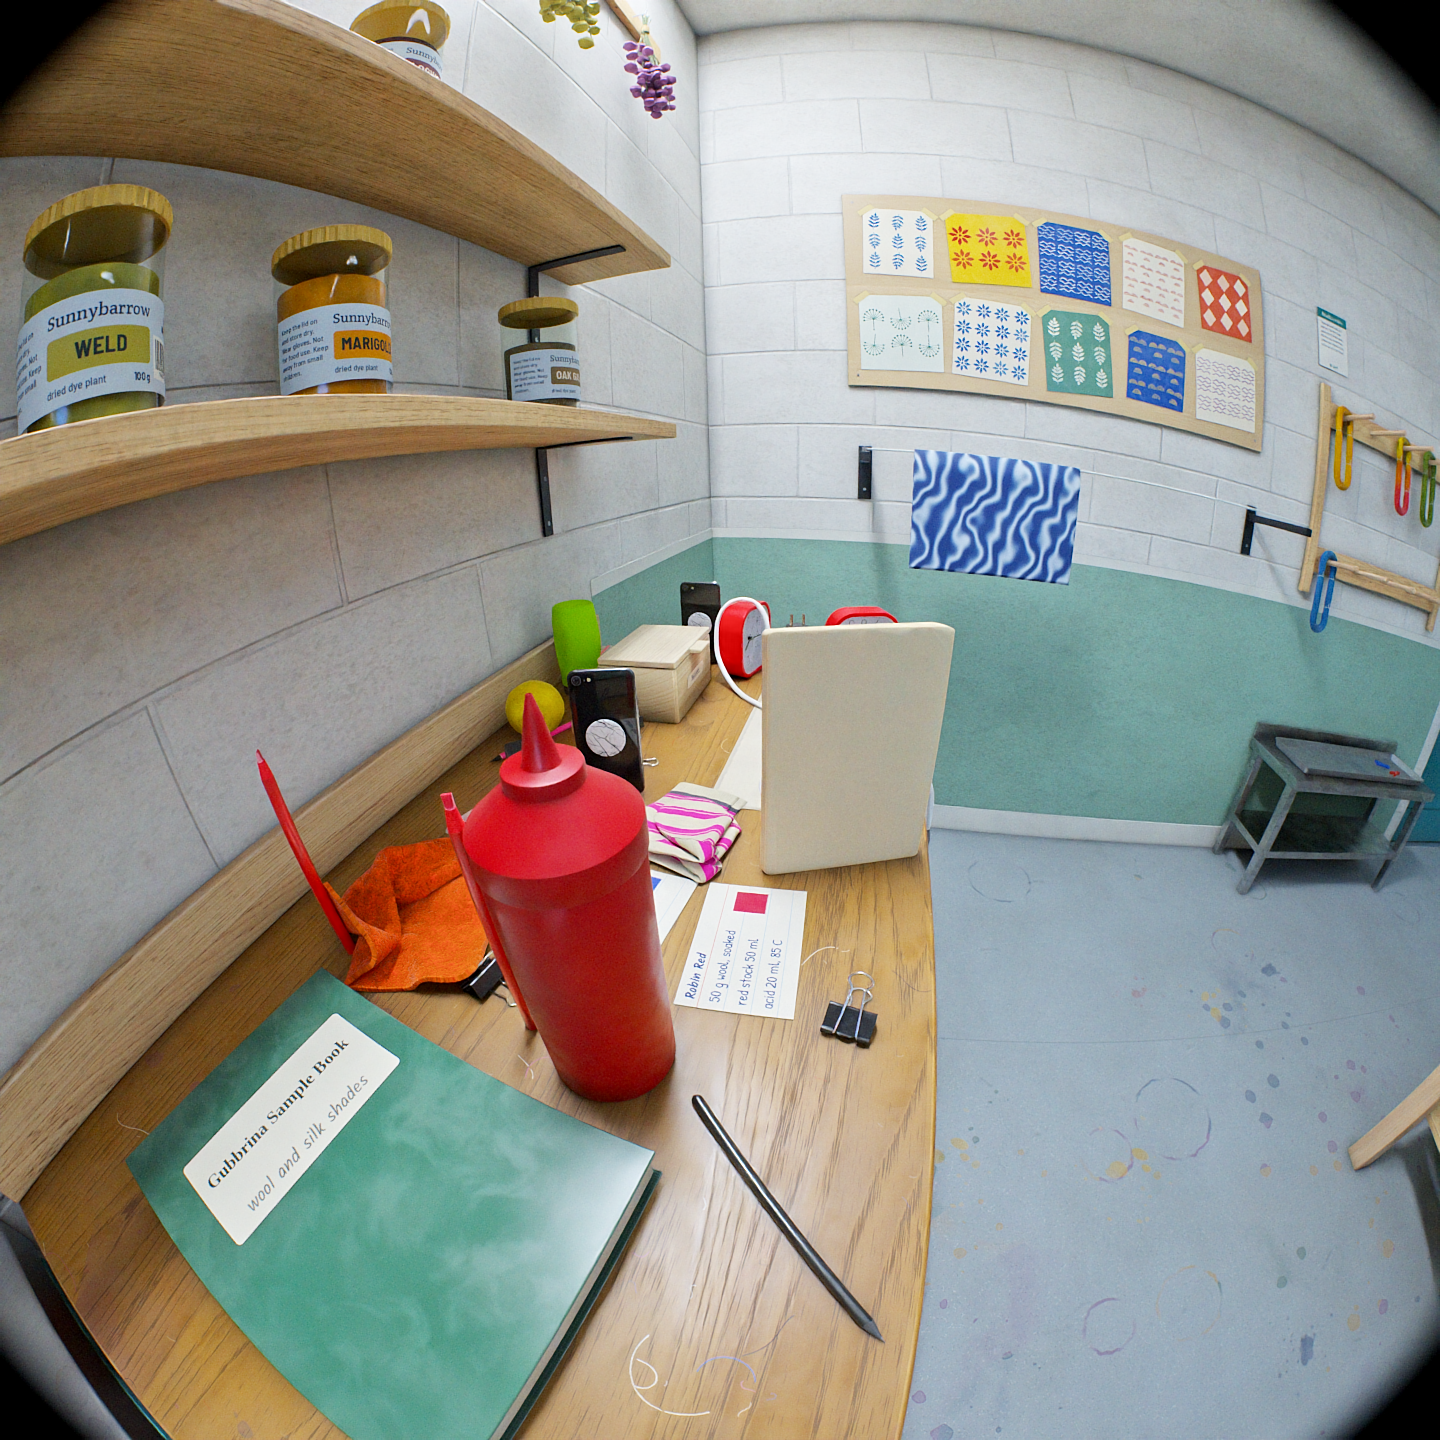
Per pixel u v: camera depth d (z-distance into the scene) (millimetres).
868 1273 179
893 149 988
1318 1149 557
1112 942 1346
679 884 450
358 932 357
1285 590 1197
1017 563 1206
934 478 1175
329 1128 206
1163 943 1297
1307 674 1266
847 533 1582
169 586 280
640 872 227
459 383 556
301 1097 218
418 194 341
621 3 489
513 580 745
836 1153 243
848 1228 203
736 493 1614
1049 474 1091
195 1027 268
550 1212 188
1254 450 1057
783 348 1377
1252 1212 524
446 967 350
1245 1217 523
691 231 1167
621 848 208
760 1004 340
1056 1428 304
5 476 79
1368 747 1234
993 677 1651
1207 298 897
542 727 206
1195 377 1034
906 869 455
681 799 552
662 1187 229
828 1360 140
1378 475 872
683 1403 123
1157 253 893
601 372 883
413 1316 128
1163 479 1220
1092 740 1638
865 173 1051
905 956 370
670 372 1195
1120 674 1517
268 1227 143
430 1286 143
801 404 1443
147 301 131
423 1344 117
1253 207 663
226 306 250
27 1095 118
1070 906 1508
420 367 489
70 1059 165
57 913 190
